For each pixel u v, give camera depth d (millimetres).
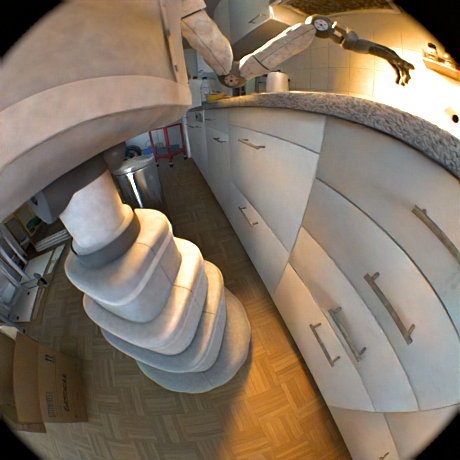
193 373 454
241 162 689
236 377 564
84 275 177
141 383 511
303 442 266
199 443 309
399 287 163
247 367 597
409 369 100
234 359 499
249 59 249
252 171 614
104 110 55
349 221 261
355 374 245
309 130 279
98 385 441
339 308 315
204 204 1552
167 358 288
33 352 230
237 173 775
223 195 1154
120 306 191
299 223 427
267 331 721
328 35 111
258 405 455
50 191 90
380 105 97
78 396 325
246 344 558
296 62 593
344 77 405
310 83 619
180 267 326
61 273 957
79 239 165
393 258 175
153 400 455
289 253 521
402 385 98
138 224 238
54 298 774
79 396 331
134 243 221
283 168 422
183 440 314
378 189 181
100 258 180
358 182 216
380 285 205
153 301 237
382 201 180
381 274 202
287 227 491
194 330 335
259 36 480
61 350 514
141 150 2814
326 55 390
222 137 825
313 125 262
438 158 55
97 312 242
